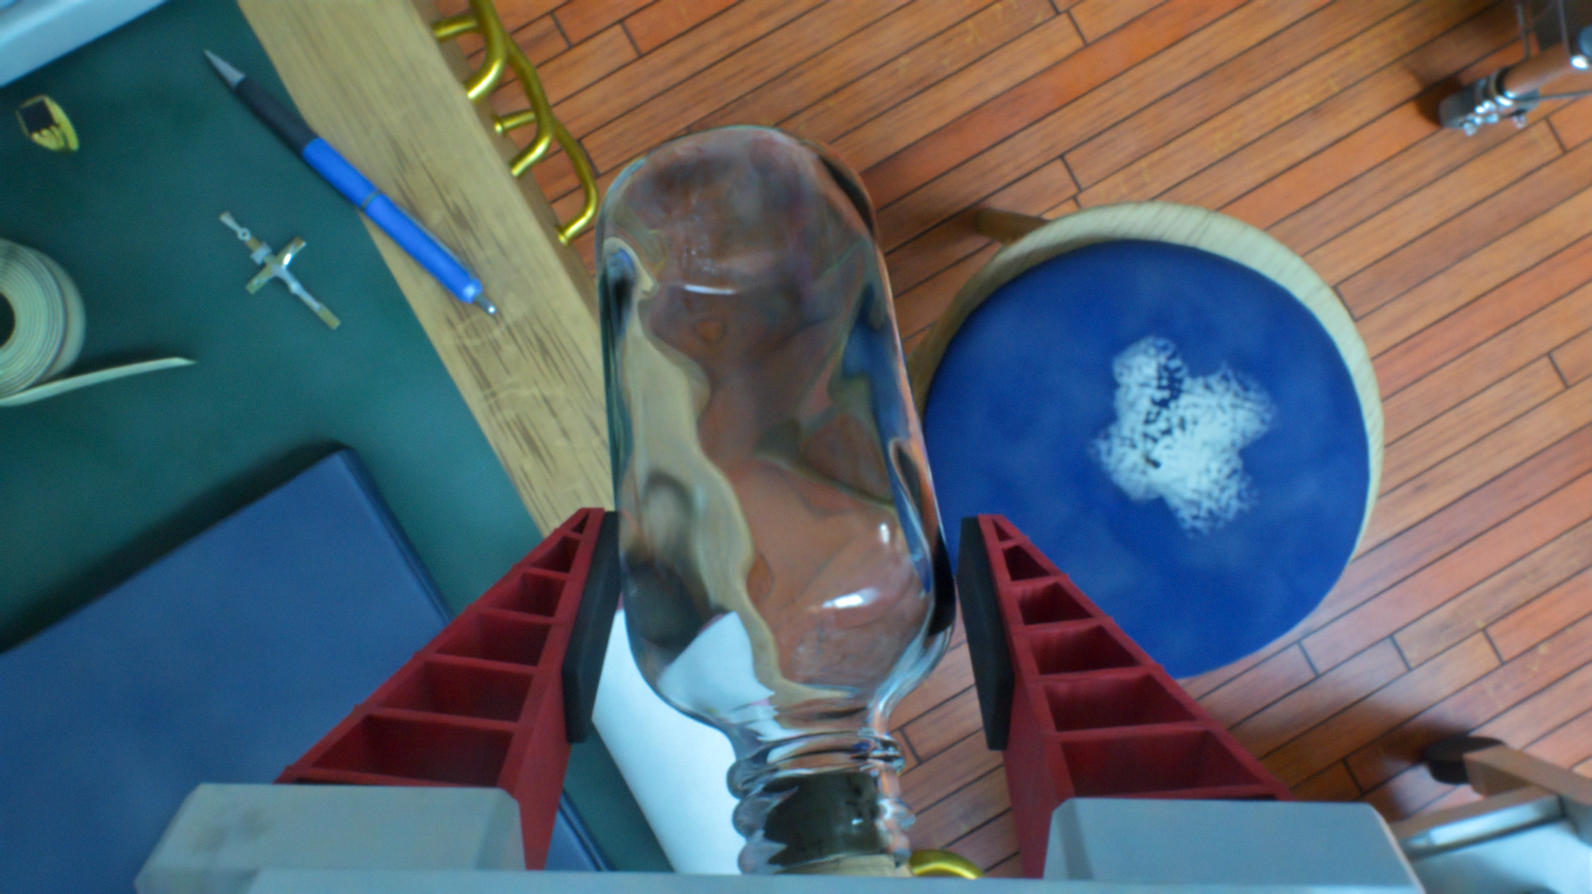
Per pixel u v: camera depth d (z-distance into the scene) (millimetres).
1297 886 84
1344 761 1230
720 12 1224
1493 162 1241
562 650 128
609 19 1220
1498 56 1243
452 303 466
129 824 437
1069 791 107
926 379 772
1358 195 1237
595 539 148
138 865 437
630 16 1223
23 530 460
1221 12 1236
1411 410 1235
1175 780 118
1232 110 1235
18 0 425
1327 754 1229
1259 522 727
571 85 1218
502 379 466
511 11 1217
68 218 462
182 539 462
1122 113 1232
